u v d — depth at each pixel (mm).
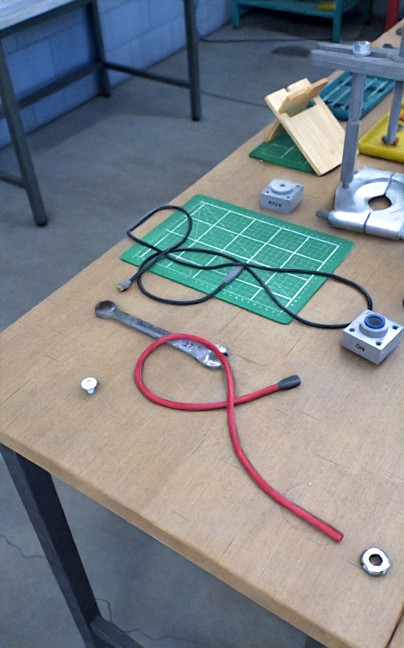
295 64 3848
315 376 785
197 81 3213
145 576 1522
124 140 3211
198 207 1081
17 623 1452
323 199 1086
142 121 3363
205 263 963
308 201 1084
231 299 897
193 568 1531
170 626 1433
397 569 601
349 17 4438
